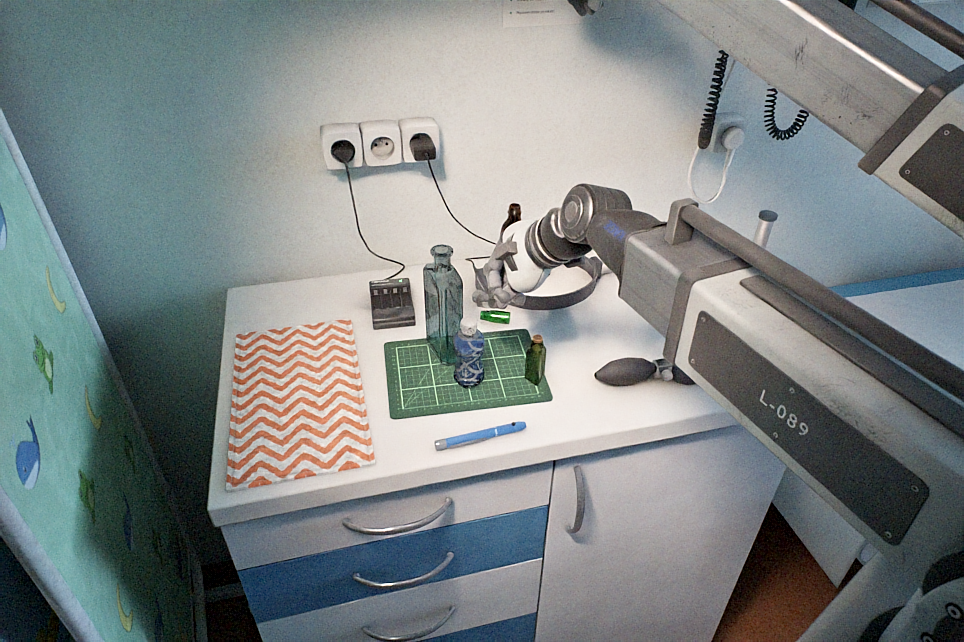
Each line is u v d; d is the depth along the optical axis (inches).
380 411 37.12
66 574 29.81
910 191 23.42
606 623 51.08
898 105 22.86
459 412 37.11
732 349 19.23
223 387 38.59
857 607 18.88
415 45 41.49
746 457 42.18
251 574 36.74
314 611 40.38
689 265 21.63
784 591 66.41
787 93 25.29
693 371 21.27
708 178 53.18
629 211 25.06
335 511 35.38
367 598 41.03
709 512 45.08
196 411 54.28
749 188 54.82
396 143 43.27
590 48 44.41
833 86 24.05
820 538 51.27
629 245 23.40
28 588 34.57
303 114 42.29
